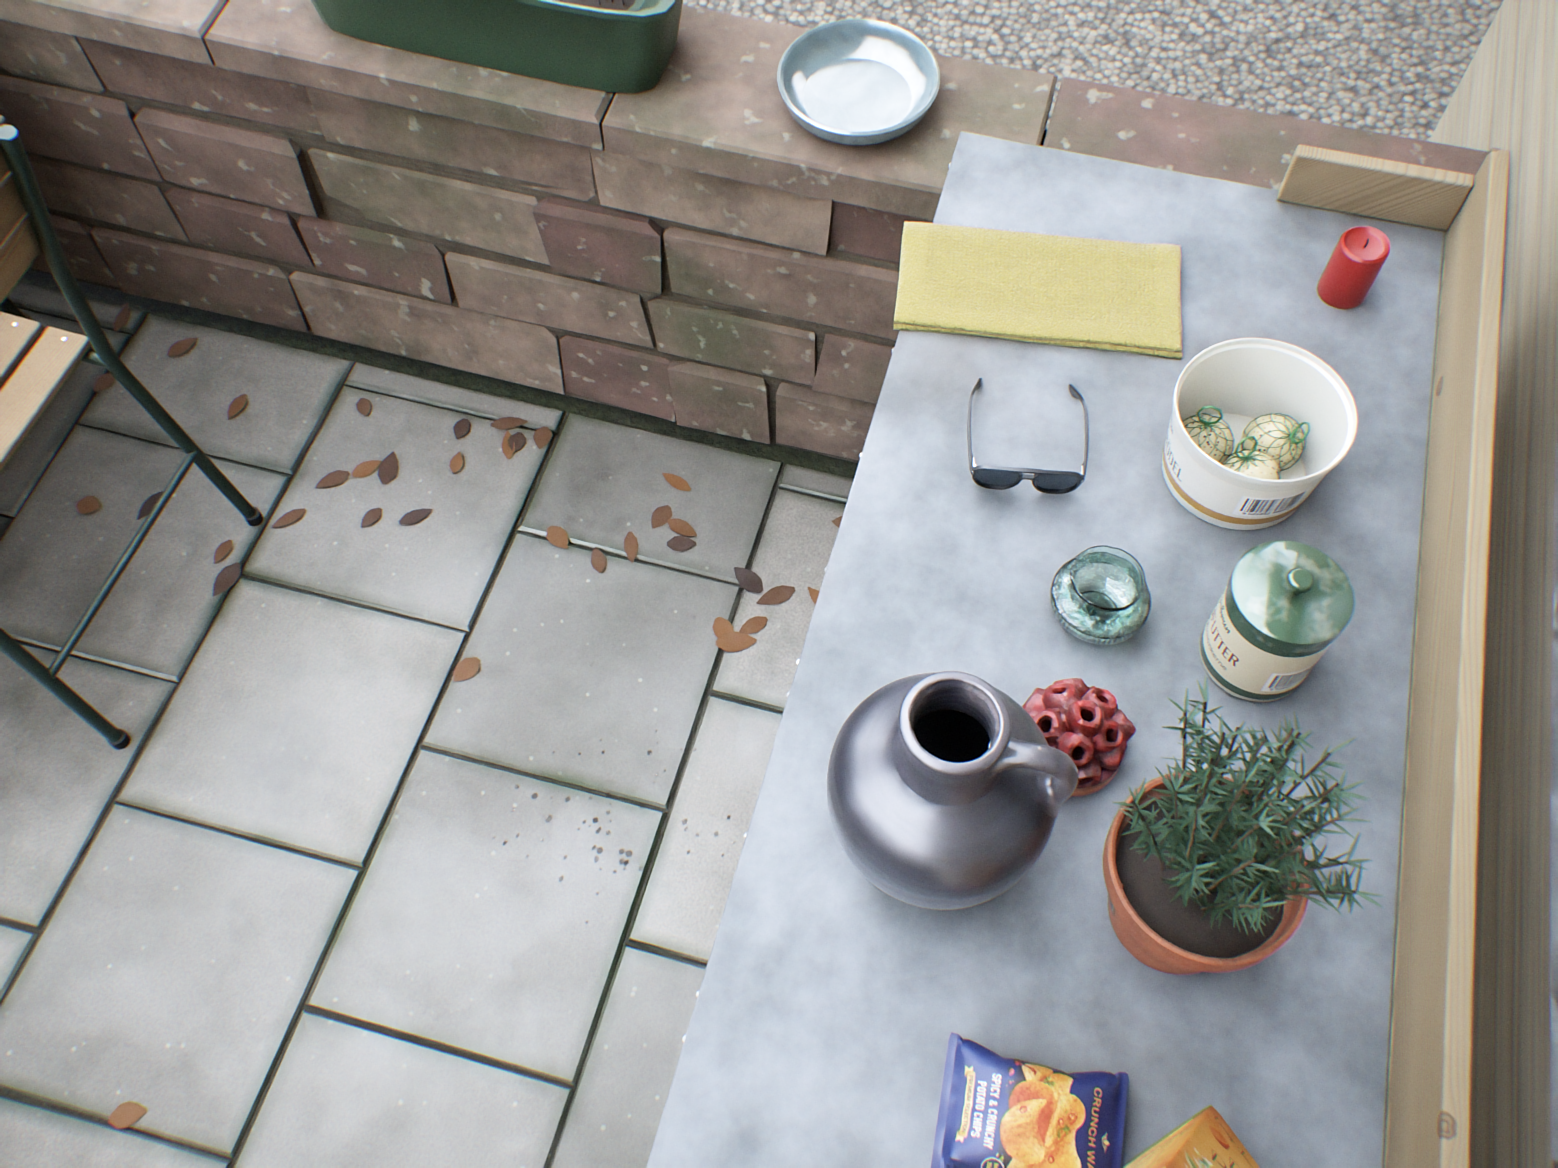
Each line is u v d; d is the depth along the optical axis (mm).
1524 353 1635
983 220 1623
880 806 1085
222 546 2404
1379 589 1385
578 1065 1993
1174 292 1555
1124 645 1355
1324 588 1240
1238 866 988
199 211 2382
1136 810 1034
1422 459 1459
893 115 1888
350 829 2161
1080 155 1672
